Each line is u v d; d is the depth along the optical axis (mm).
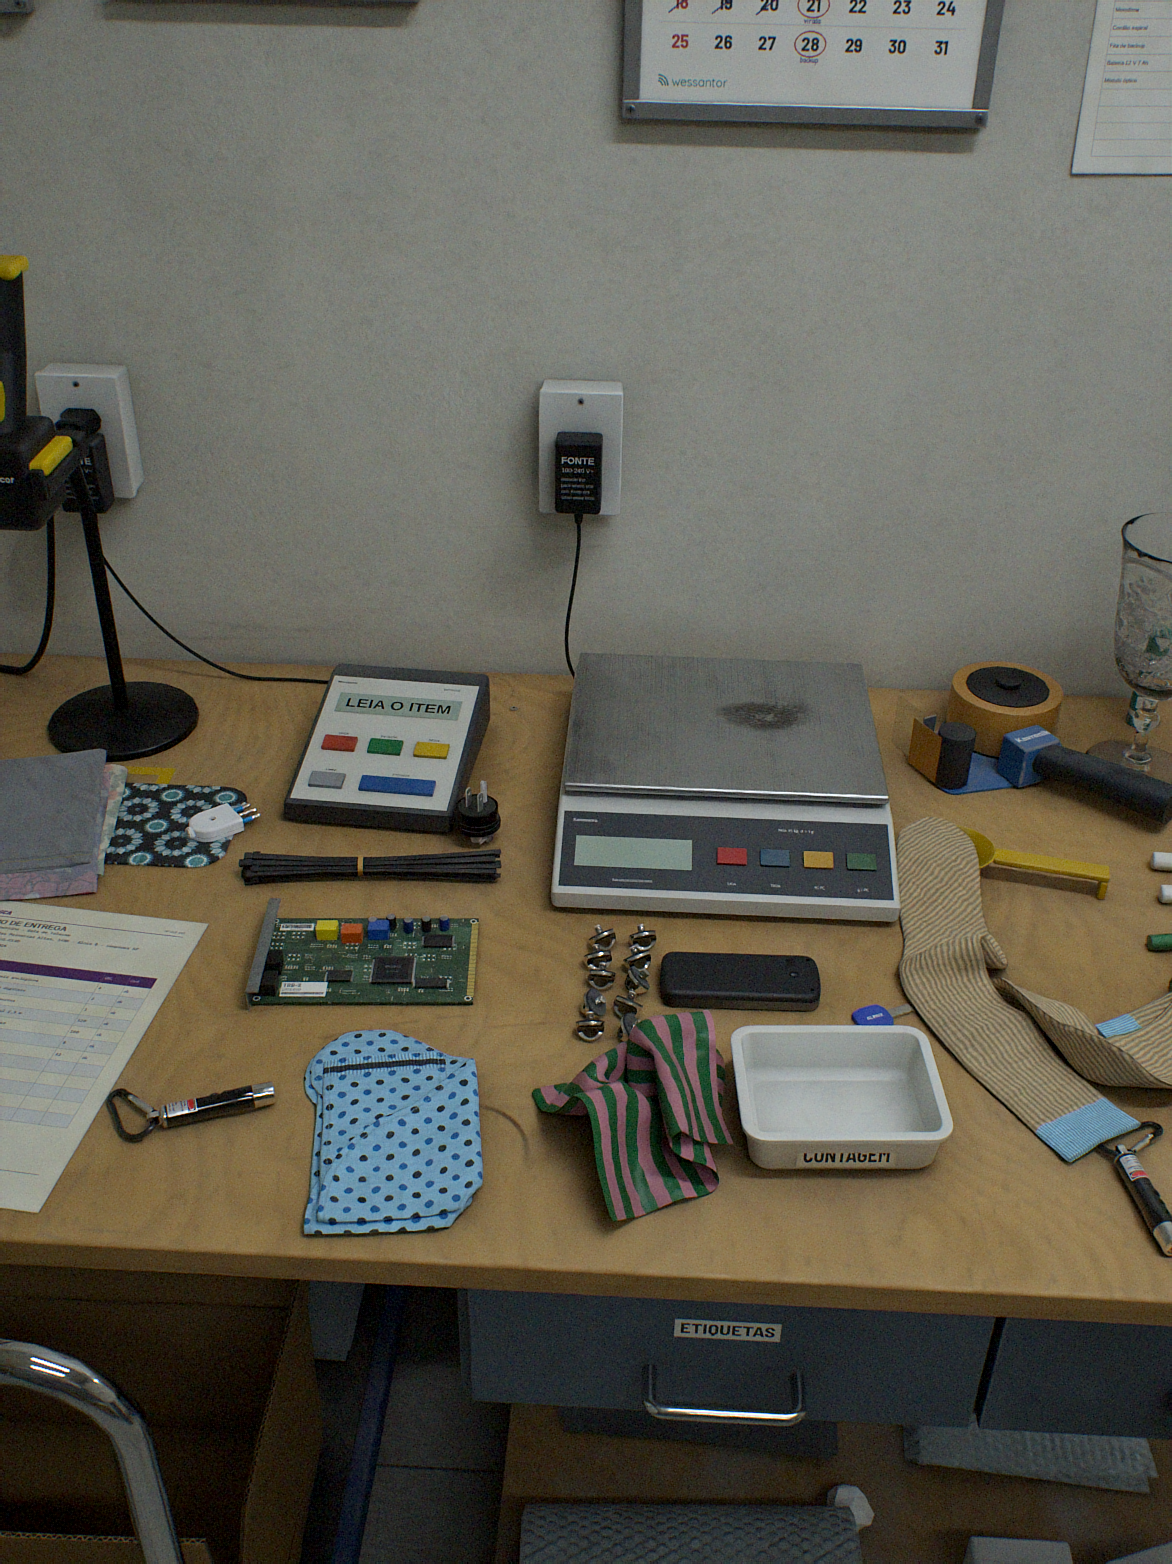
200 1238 956
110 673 1437
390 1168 994
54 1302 1490
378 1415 1619
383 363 1408
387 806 1320
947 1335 1003
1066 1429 1051
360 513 1490
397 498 1480
